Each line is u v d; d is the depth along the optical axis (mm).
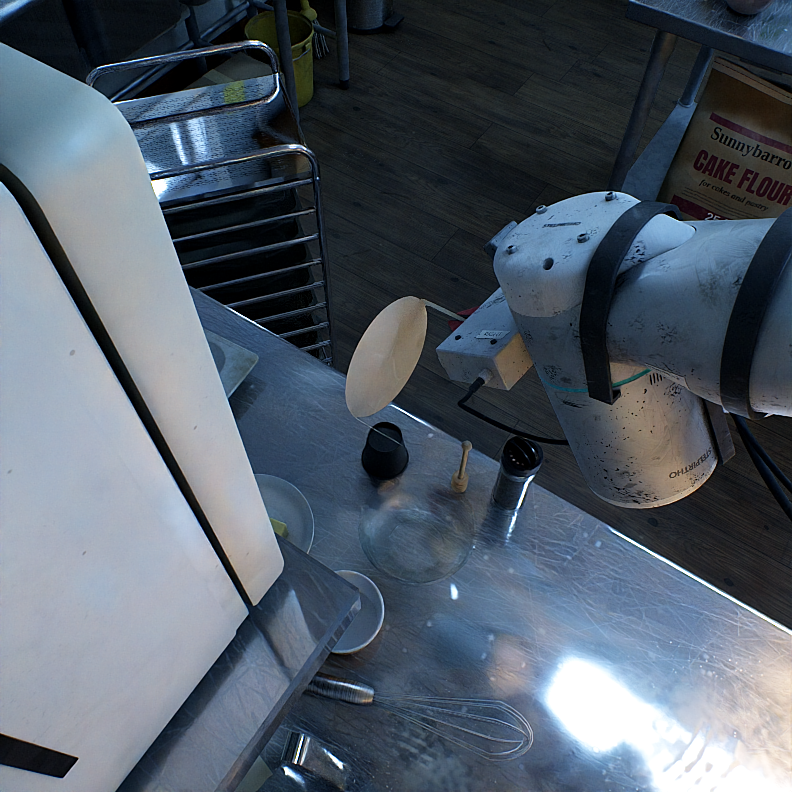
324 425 970
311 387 1002
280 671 364
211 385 222
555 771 752
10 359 149
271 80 1452
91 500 197
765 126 1683
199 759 343
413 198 2488
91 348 169
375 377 784
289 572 391
